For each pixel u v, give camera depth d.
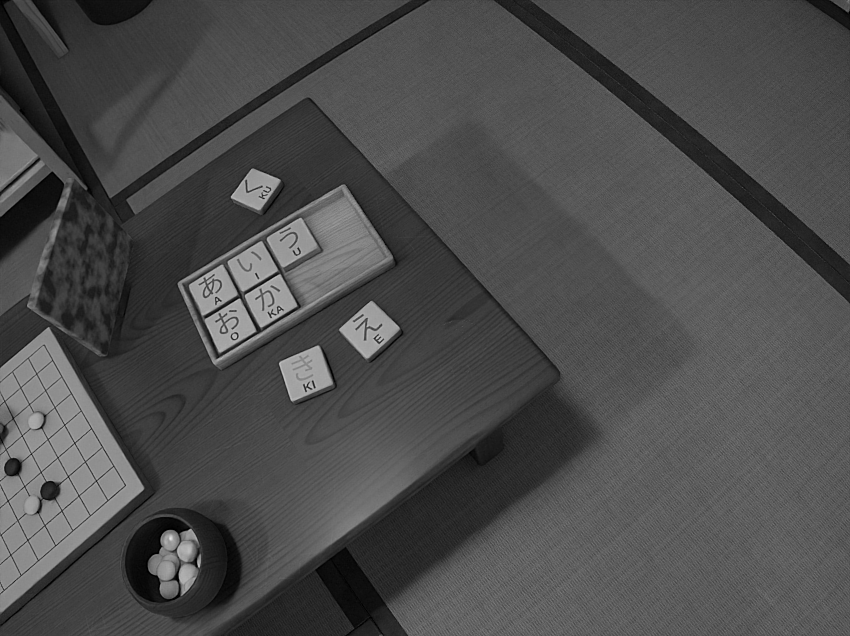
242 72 1.368
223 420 0.710
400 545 0.958
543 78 1.262
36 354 0.747
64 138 1.366
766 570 0.879
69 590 0.655
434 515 0.969
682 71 1.233
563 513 0.948
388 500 0.657
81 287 0.693
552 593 0.906
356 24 1.383
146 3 1.497
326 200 0.786
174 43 1.437
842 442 0.932
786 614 0.853
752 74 1.213
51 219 1.281
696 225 1.101
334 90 1.313
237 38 1.414
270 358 0.732
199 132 1.316
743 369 0.996
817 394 0.965
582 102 1.229
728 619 0.861
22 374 0.739
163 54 1.428
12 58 1.507
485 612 0.907
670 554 0.906
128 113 1.368
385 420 0.689
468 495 0.975
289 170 0.830
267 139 0.855
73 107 1.402
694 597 0.879
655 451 0.965
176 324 0.764
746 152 1.146
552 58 1.280
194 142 1.306
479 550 0.942
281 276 0.750
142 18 1.491
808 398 0.965
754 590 0.871
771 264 1.057
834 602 0.849
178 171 1.282
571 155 1.184
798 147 1.138
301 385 0.700
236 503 0.673
